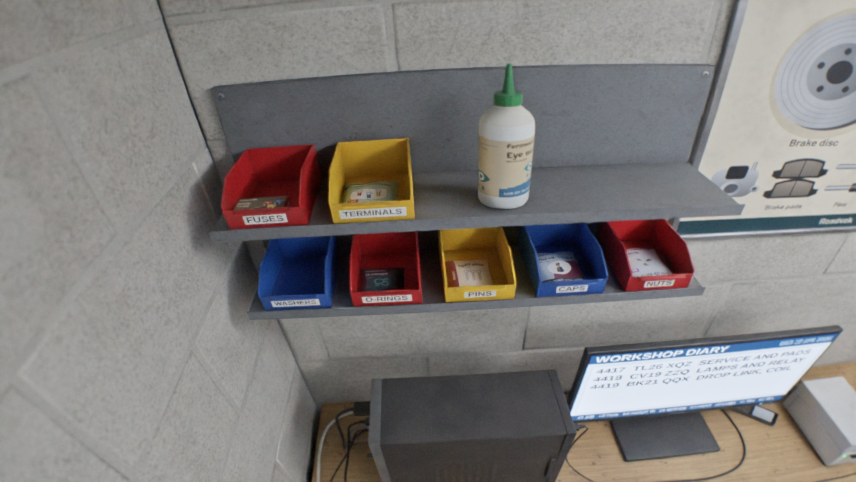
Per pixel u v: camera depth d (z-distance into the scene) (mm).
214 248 758
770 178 810
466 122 717
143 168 561
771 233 896
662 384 970
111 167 496
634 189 693
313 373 1206
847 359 1267
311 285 817
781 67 664
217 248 770
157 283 577
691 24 629
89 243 453
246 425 808
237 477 738
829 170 797
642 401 1018
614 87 679
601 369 918
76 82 437
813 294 1050
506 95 561
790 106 710
